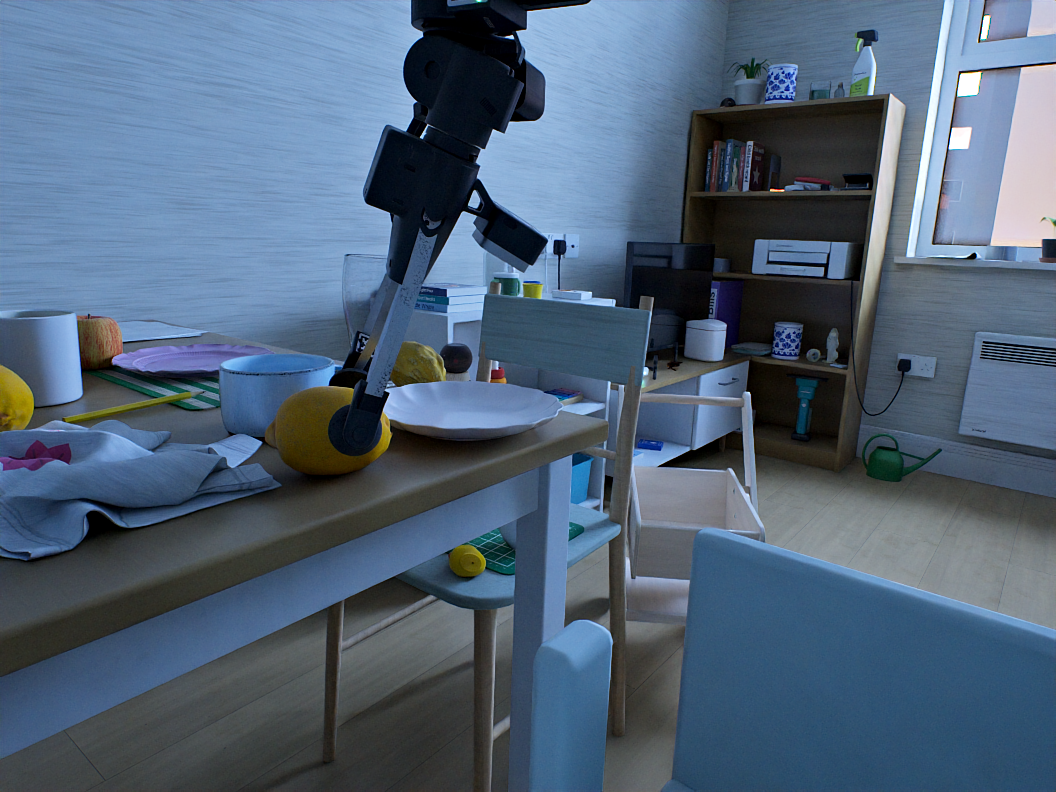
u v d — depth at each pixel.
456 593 0.946
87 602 0.361
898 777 0.406
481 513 0.671
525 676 0.797
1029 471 2.744
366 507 0.501
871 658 0.405
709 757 0.485
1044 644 0.352
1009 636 0.361
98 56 1.271
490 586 0.967
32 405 0.607
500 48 0.486
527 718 0.806
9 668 0.336
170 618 0.439
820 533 2.292
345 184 1.733
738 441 3.177
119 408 0.707
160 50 1.351
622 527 1.200
